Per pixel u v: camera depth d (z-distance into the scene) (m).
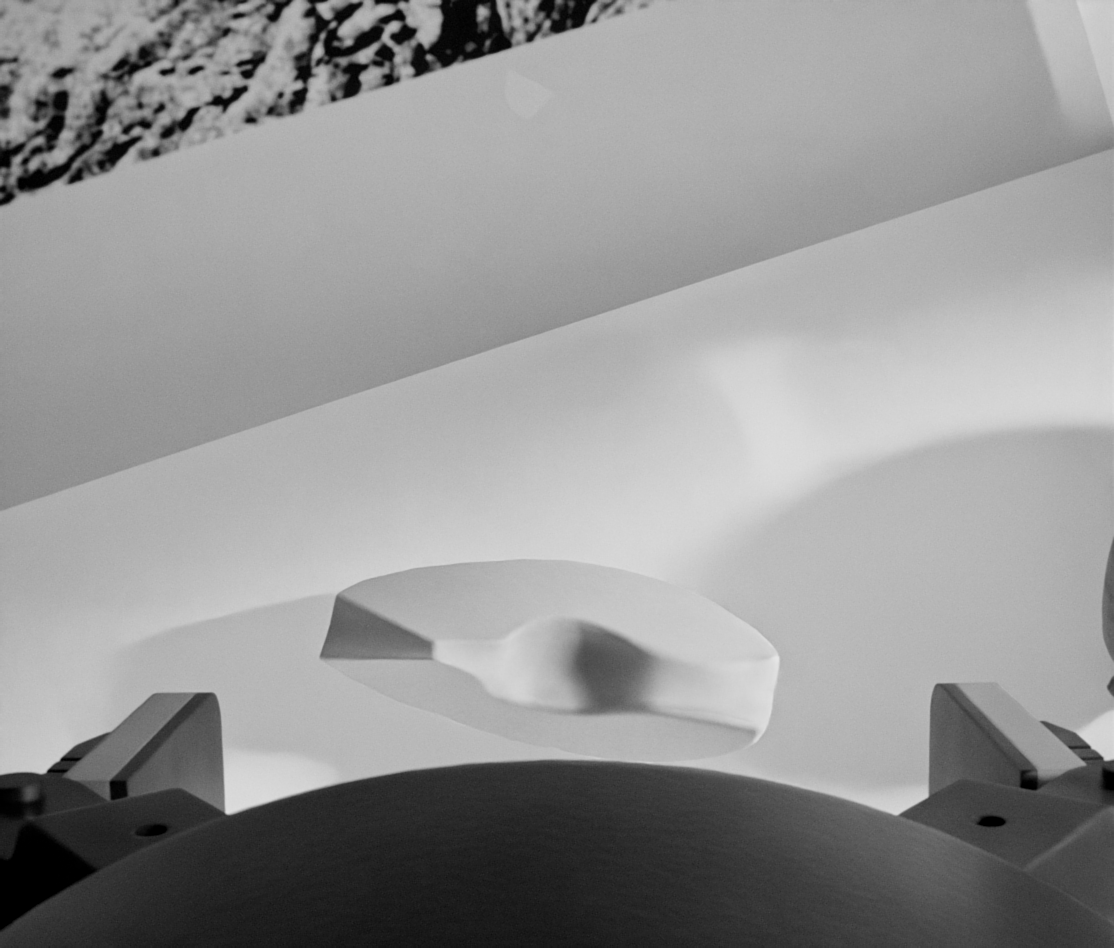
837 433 0.255
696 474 0.253
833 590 0.257
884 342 0.256
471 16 0.246
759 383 0.254
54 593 0.242
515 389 0.249
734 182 0.251
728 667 0.228
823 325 0.254
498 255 0.247
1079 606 0.262
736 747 0.232
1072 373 0.260
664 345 0.252
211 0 0.241
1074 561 0.261
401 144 0.245
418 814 0.052
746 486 0.254
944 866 0.052
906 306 0.256
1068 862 0.106
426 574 0.237
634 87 0.249
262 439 0.245
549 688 0.233
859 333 0.255
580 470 0.251
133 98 0.240
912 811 0.112
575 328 0.250
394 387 0.247
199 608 0.245
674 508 0.253
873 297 0.255
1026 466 0.259
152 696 0.173
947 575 0.259
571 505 0.251
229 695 0.246
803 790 0.057
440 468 0.248
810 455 0.255
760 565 0.255
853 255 0.255
